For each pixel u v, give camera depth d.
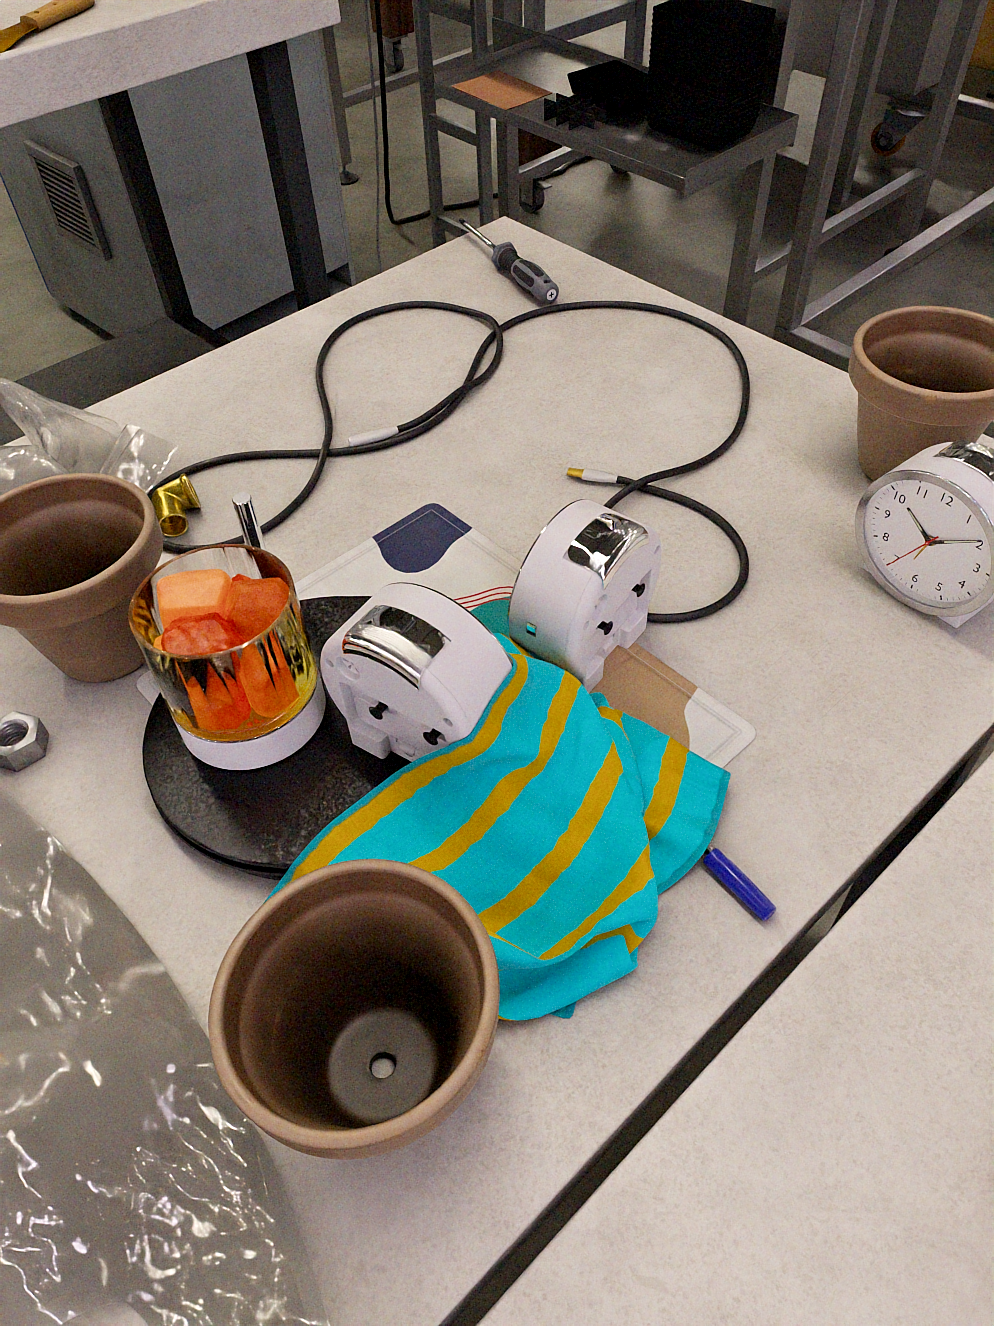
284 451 0.766
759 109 1.810
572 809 0.522
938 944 0.491
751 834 0.535
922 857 0.523
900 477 0.596
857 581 0.660
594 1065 0.458
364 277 2.674
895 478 0.599
